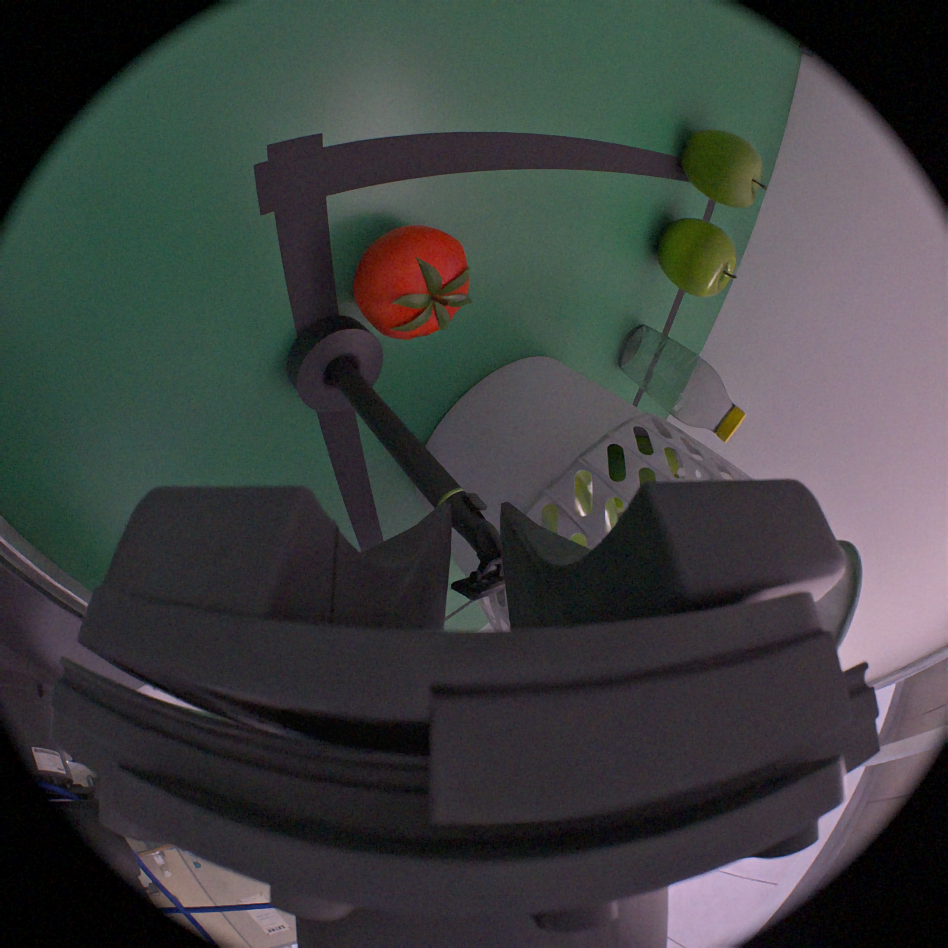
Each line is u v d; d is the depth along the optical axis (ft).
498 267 0.785
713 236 0.906
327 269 0.557
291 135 0.359
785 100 0.821
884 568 1.536
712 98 0.679
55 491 0.407
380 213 0.541
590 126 0.611
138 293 0.367
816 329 1.489
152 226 0.321
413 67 0.364
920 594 1.295
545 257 0.846
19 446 0.316
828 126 0.788
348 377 0.617
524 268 0.833
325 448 0.831
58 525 0.437
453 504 0.494
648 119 0.661
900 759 2.582
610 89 0.547
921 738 0.834
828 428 1.662
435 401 0.968
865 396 1.385
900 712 3.450
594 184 0.752
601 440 0.843
